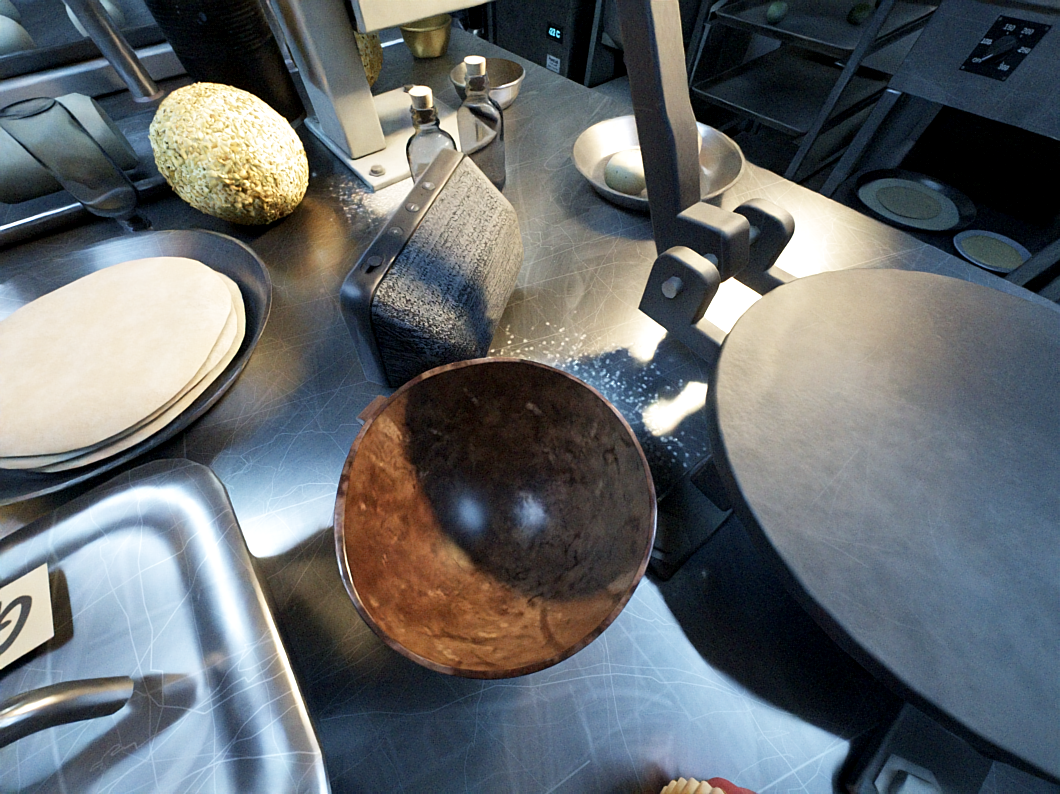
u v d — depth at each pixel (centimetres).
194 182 29.9
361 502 14.6
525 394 18.0
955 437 16.7
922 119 139.5
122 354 25.5
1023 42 80.4
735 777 15.3
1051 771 11.1
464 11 239.5
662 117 19.1
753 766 15.4
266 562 19.9
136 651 12.7
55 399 23.7
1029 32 79.3
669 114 19.0
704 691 16.7
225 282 30.2
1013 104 85.5
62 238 35.1
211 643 12.6
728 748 15.7
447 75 52.5
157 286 29.0
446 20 55.7
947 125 139.4
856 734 15.9
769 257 22.3
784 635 17.7
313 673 17.4
